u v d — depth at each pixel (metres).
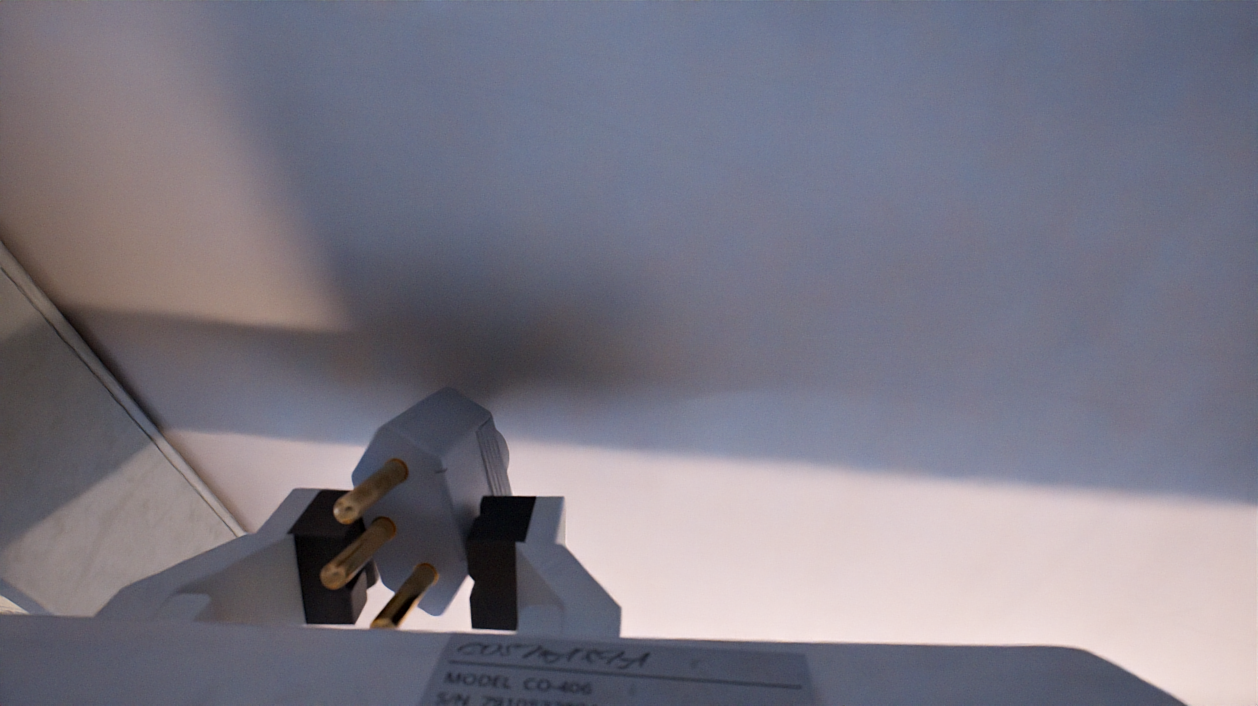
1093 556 0.201
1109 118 0.106
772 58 0.106
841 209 0.124
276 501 0.233
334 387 0.181
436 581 0.131
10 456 0.154
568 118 0.117
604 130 0.118
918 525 0.198
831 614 0.249
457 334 0.160
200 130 0.127
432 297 0.152
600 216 0.131
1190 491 0.173
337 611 0.126
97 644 0.083
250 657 0.083
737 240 0.132
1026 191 0.117
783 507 0.199
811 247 0.131
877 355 0.150
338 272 0.150
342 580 0.112
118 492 0.186
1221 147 0.107
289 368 0.177
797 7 0.100
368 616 0.304
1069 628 0.237
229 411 0.195
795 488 0.191
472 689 0.079
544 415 0.179
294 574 0.122
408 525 0.129
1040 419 0.159
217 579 0.110
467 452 0.139
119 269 0.157
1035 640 0.247
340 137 0.124
